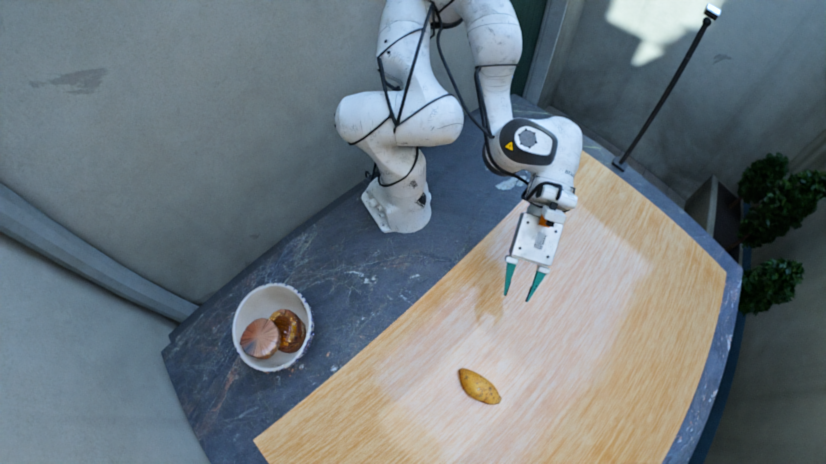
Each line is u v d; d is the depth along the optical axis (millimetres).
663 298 658
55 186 309
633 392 531
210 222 785
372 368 587
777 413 441
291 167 929
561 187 419
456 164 911
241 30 503
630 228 787
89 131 336
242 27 499
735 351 875
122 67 331
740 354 828
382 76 464
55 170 297
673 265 714
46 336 234
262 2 489
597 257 734
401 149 591
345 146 1066
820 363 374
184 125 543
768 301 712
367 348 611
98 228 455
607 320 636
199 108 550
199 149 618
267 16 525
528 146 449
